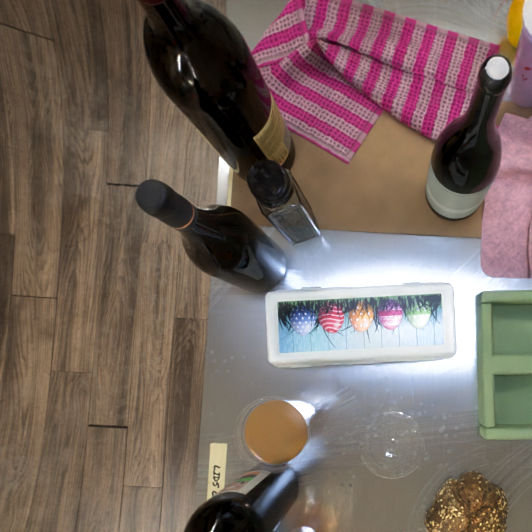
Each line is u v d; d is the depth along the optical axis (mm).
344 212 673
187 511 1510
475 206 621
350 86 678
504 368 627
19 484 1514
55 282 1537
